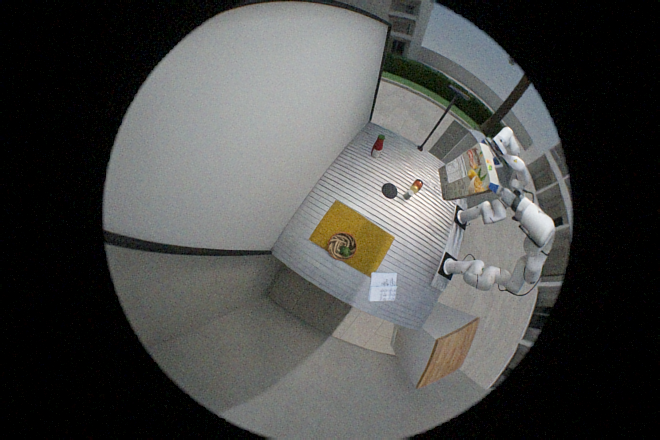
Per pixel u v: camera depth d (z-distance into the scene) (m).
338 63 0.305
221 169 0.249
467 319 0.595
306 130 0.480
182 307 0.242
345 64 0.333
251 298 1.080
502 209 0.404
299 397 0.262
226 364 0.250
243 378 0.227
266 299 1.332
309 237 0.806
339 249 0.777
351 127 0.858
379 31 0.210
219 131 0.184
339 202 0.867
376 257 0.773
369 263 0.764
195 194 0.202
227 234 0.374
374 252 0.781
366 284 0.732
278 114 0.309
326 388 0.418
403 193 0.892
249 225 0.481
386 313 0.672
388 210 0.858
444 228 0.820
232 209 0.355
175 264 0.231
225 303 0.640
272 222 0.650
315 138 0.575
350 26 0.143
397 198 0.881
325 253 0.785
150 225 0.086
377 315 0.671
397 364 0.905
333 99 0.473
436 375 0.353
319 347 0.960
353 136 1.010
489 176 0.235
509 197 0.155
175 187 0.139
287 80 0.235
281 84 0.232
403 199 0.880
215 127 0.168
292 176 0.601
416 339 0.771
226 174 0.273
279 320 1.099
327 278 0.744
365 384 0.526
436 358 0.445
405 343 0.907
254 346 0.566
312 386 0.406
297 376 0.466
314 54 0.208
